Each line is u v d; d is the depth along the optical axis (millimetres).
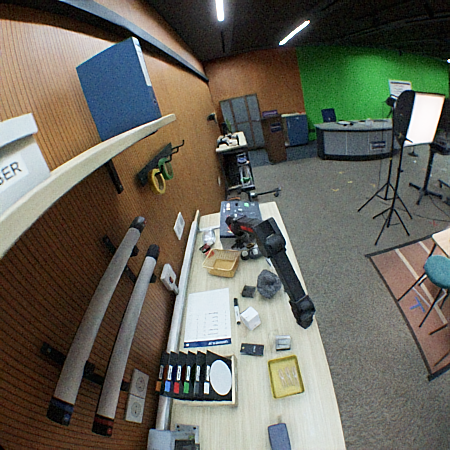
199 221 1546
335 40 3309
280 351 683
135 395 451
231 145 3351
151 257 656
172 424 508
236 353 717
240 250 1198
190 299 987
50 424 179
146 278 588
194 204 1610
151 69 1061
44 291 306
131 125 515
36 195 135
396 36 2279
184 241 1234
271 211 1449
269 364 643
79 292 405
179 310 846
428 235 1839
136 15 825
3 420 97
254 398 557
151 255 662
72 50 392
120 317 530
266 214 1433
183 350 766
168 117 543
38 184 182
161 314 773
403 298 1417
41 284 303
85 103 492
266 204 1538
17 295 240
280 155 4512
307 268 2056
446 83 3710
